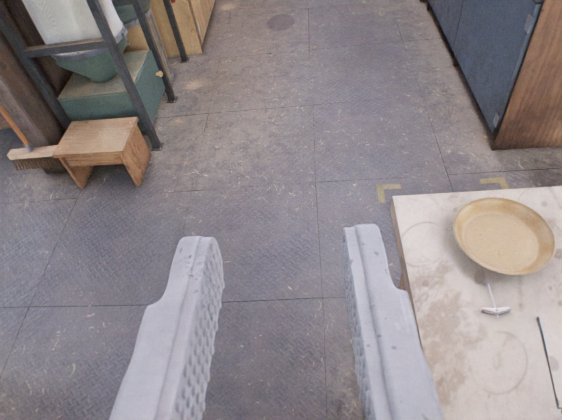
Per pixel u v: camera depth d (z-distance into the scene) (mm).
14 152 2042
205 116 2380
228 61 2741
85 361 1510
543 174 1815
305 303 1557
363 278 108
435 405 79
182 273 116
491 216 668
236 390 1382
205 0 2931
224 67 2699
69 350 1545
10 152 2046
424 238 662
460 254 636
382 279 107
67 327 1609
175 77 2694
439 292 600
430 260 635
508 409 491
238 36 2947
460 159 1931
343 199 1860
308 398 1339
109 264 1783
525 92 1690
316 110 2293
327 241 1725
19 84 1884
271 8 3174
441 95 2251
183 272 116
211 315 122
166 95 2570
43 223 1989
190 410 96
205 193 1987
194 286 112
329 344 1446
